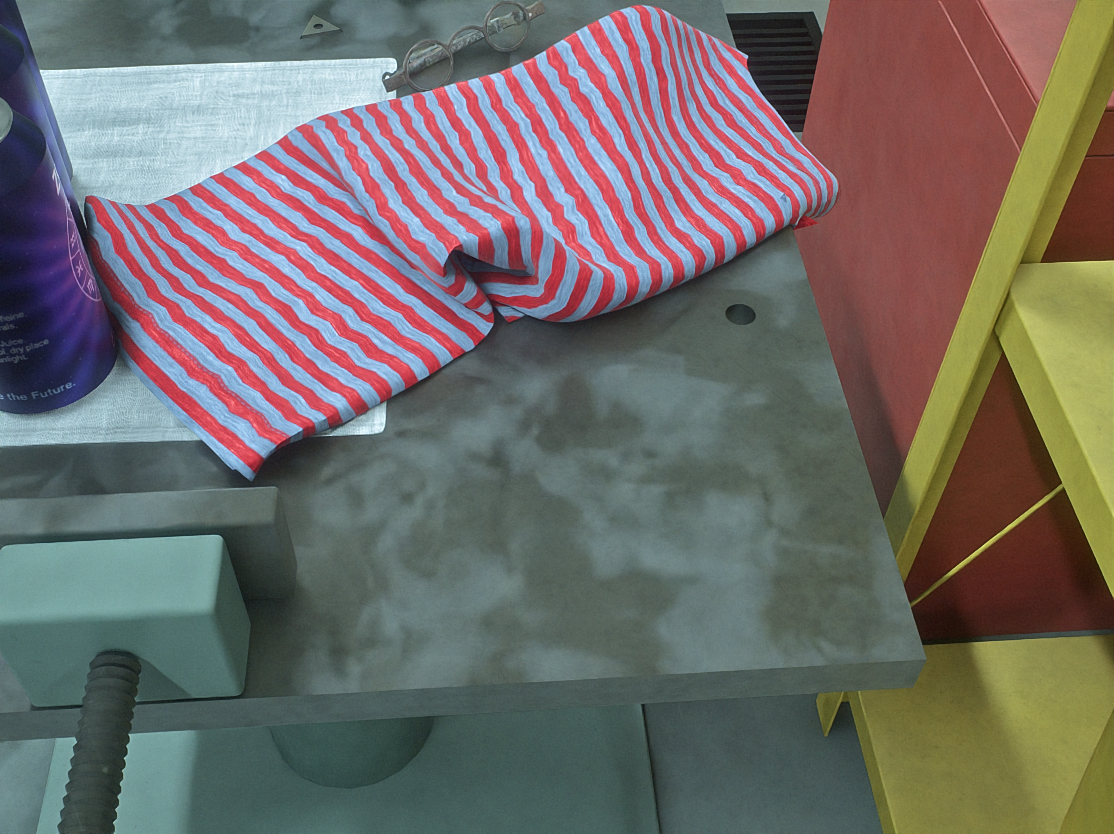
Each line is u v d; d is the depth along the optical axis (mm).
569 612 436
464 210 523
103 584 375
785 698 1081
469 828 985
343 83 647
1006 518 984
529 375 512
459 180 560
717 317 537
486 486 472
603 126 582
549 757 1027
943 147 826
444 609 435
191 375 489
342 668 419
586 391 506
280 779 1010
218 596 376
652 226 556
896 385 938
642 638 429
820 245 1125
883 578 448
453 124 612
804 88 1707
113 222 529
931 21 837
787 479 478
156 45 669
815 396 507
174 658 388
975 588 1061
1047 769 935
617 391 507
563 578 445
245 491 406
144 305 508
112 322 516
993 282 674
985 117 757
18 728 414
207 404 481
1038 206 618
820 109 1106
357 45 673
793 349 525
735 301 544
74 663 386
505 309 535
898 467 942
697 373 514
